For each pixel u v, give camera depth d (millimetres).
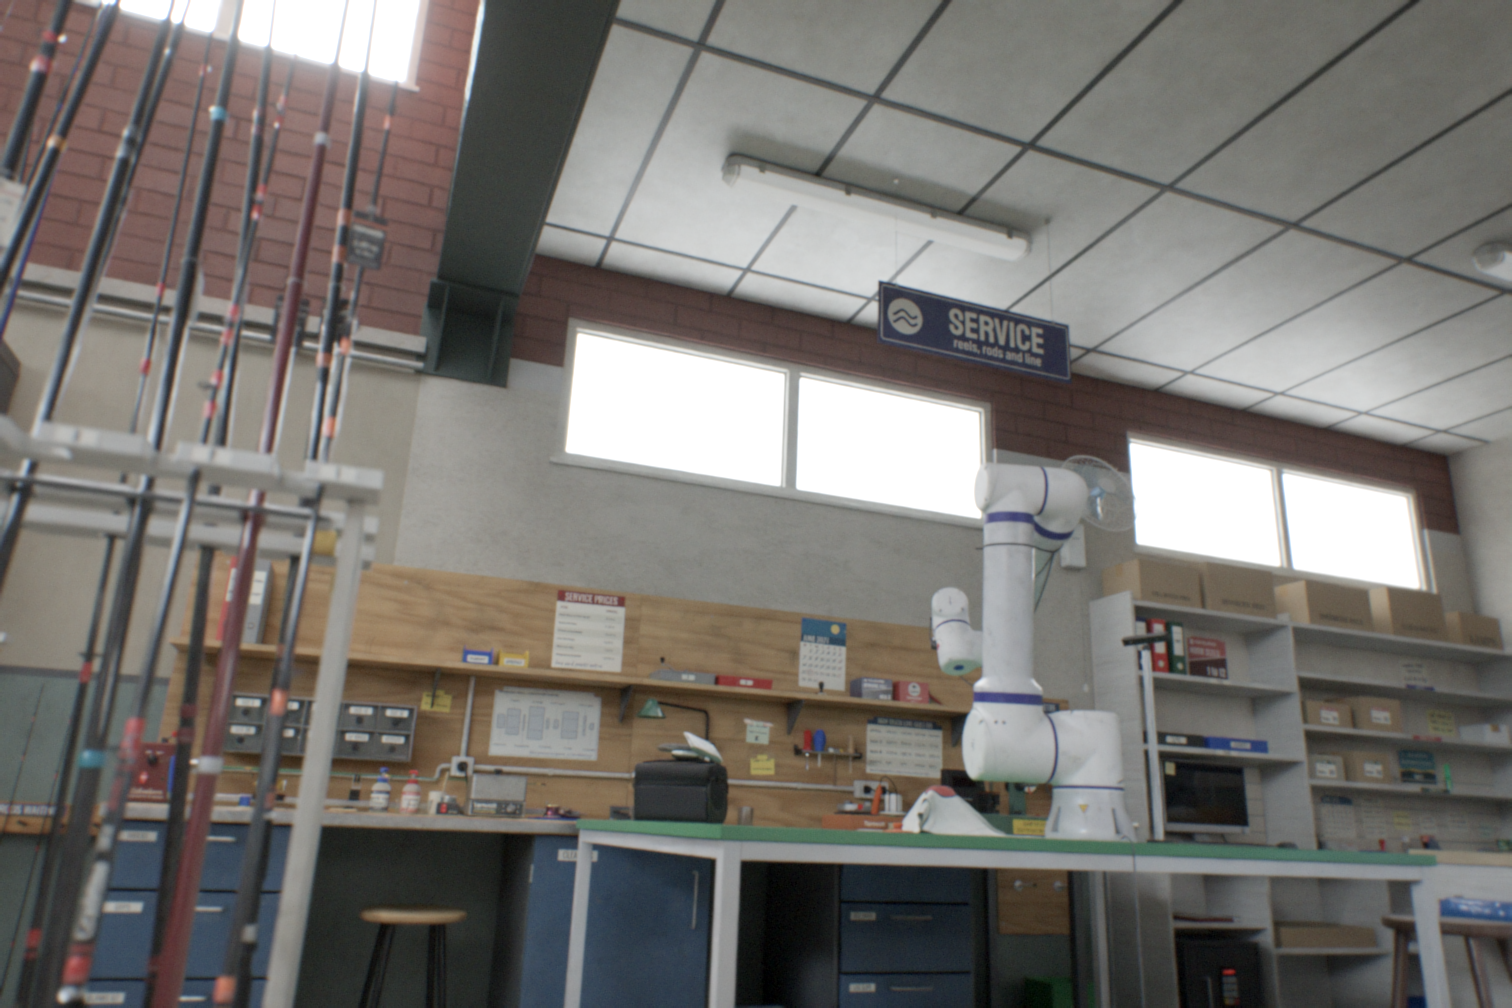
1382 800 5281
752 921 3992
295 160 4140
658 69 3305
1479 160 3575
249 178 1423
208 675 3531
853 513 4633
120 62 3993
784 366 4736
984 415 5076
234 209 4001
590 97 3446
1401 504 6058
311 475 1015
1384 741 5264
